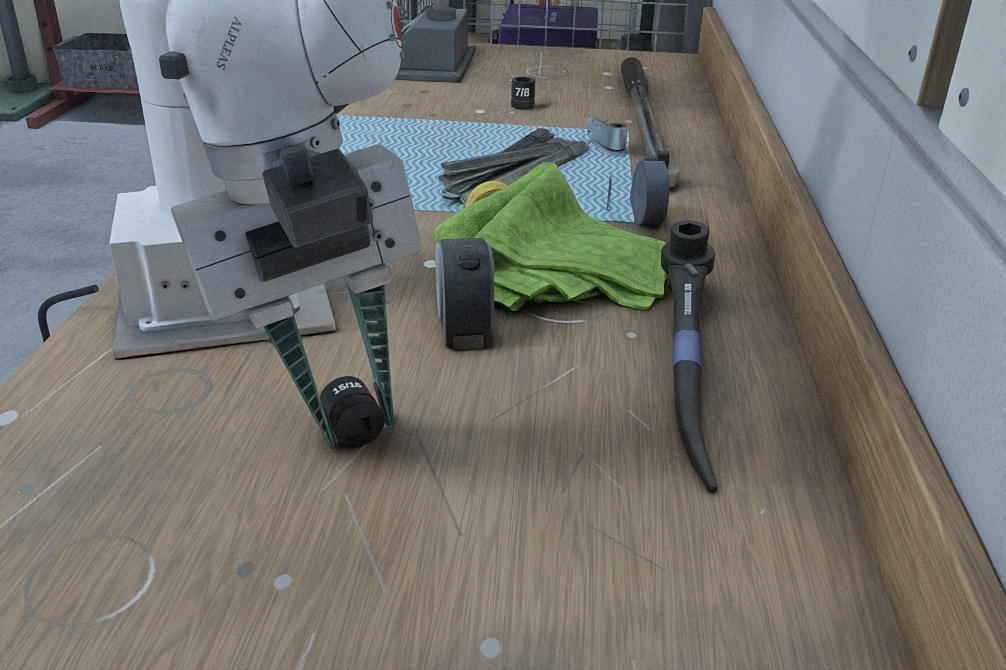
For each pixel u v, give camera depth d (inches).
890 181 24.44
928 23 20.24
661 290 32.18
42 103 164.95
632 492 23.38
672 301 32.11
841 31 30.09
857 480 23.10
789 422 26.11
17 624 19.22
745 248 35.96
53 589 20.10
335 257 21.32
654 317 31.11
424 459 24.33
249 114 18.88
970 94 17.79
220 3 17.97
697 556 21.47
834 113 30.34
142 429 25.14
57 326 99.24
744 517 22.66
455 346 28.87
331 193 17.20
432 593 20.31
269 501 22.77
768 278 33.79
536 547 21.62
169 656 18.65
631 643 19.24
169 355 28.39
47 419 25.42
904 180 23.39
